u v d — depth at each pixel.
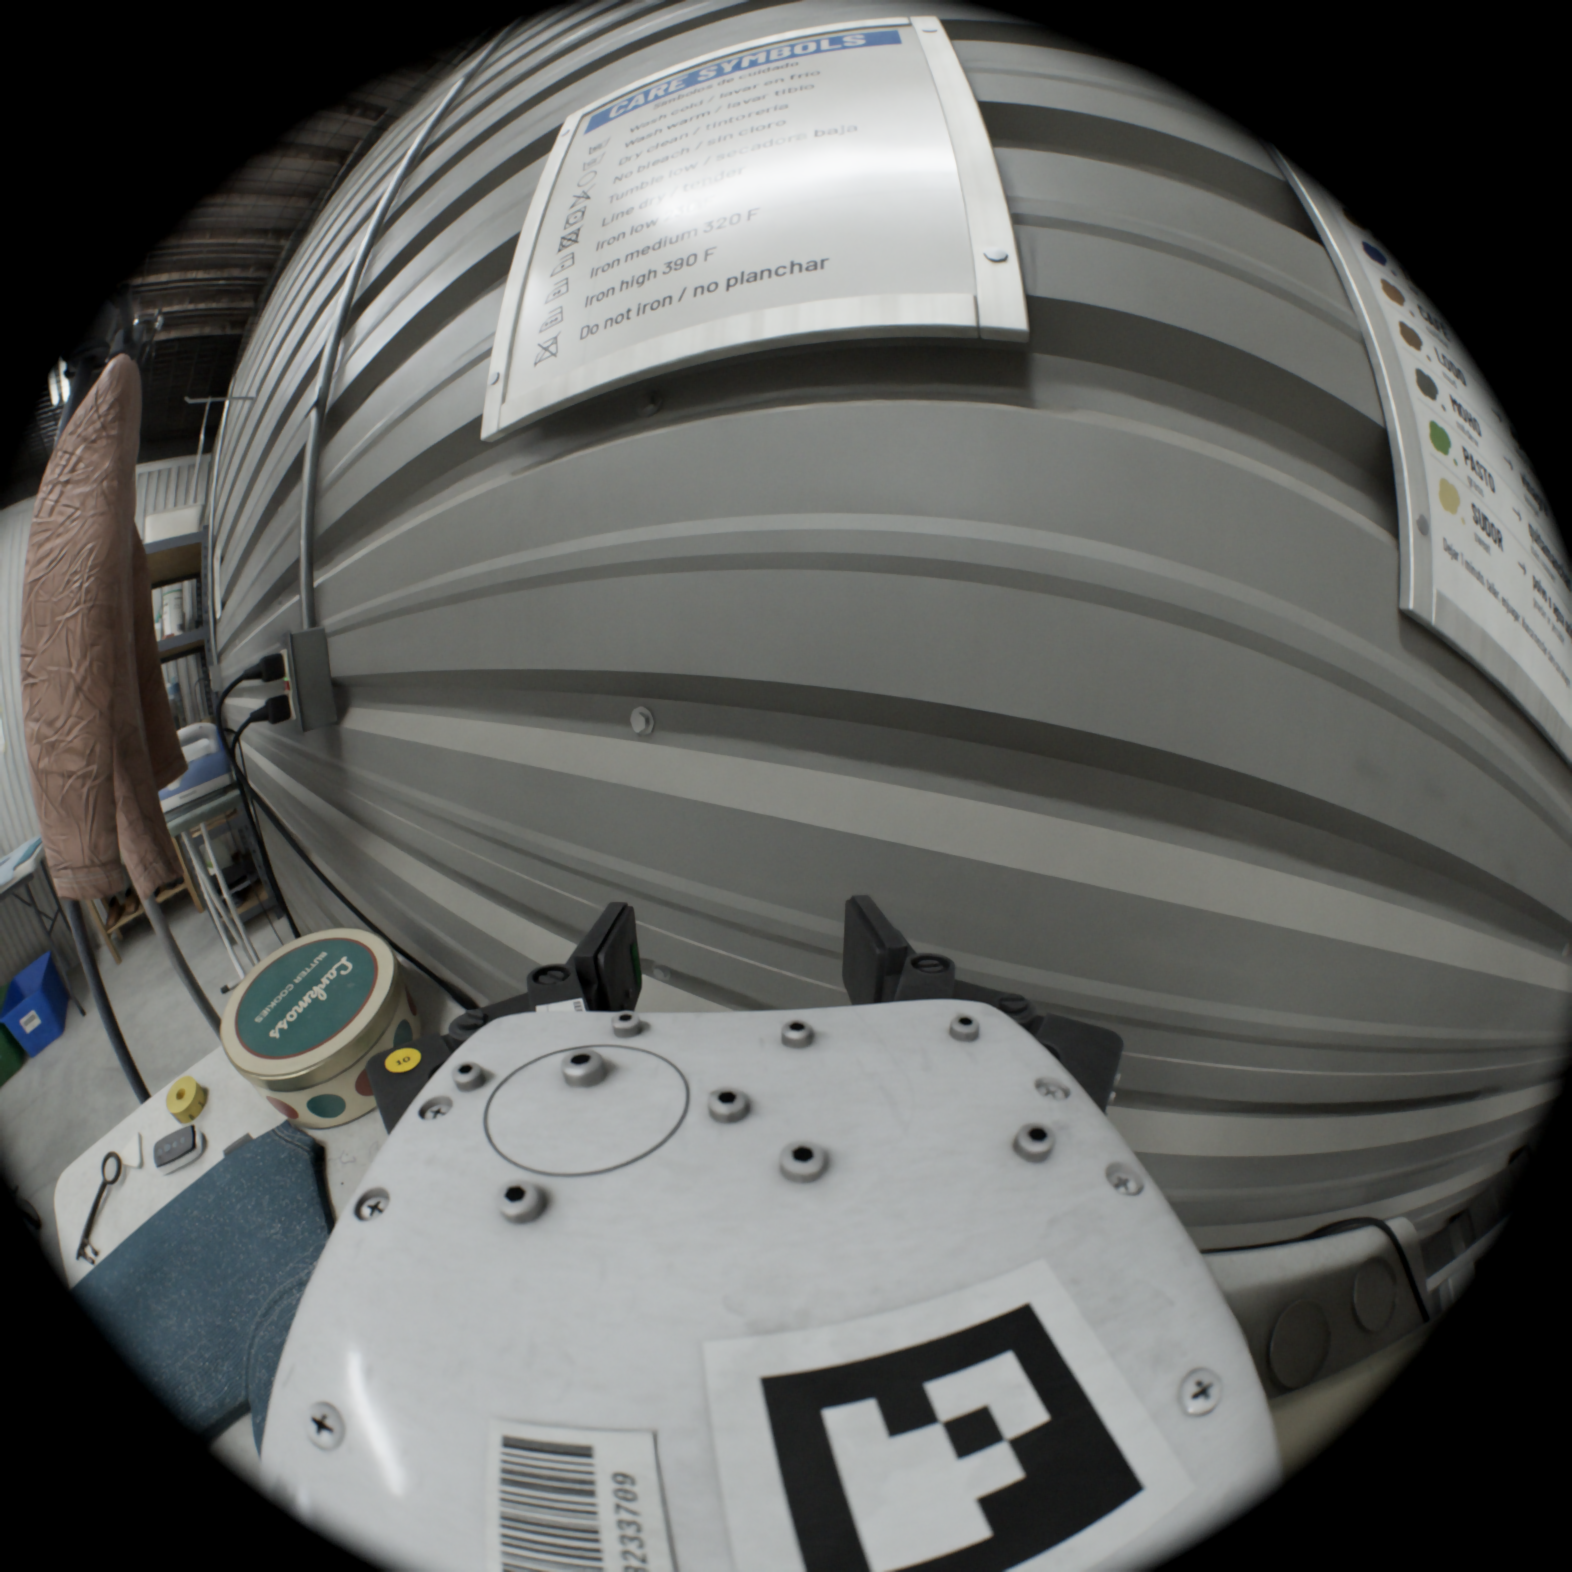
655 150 0.064
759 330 0.107
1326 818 0.097
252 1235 0.101
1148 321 0.061
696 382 0.146
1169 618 0.103
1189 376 0.070
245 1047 0.194
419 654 0.253
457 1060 0.057
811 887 0.192
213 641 0.900
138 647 0.251
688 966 0.241
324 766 0.421
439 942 0.399
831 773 0.191
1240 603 0.088
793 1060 0.061
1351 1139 0.098
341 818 0.481
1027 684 0.132
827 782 0.189
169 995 0.789
